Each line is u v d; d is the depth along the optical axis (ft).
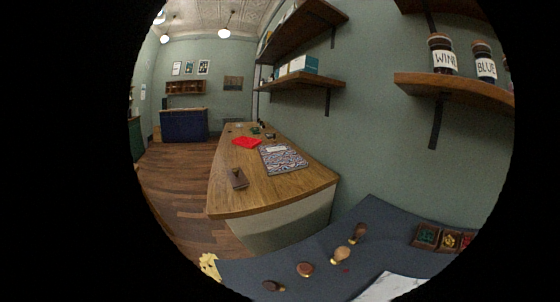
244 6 4.726
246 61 9.560
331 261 0.389
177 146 4.454
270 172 1.367
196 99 6.883
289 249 0.474
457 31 0.358
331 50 1.733
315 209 1.444
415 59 0.833
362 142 1.381
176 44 3.474
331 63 1.749
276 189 1.150
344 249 0.373
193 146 5.603
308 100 2.267
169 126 4.088
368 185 1.286
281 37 2.068
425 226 0.468
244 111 10.454
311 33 1.927
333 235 0.647
